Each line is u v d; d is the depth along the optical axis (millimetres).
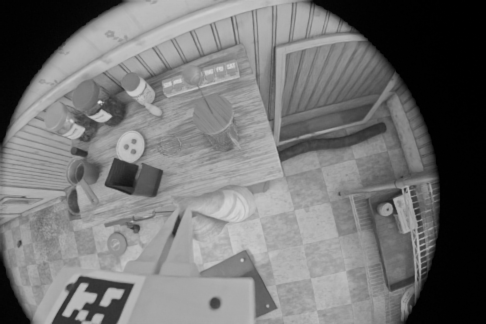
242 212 334
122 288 100
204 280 100
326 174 1198
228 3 390
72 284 101
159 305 91
